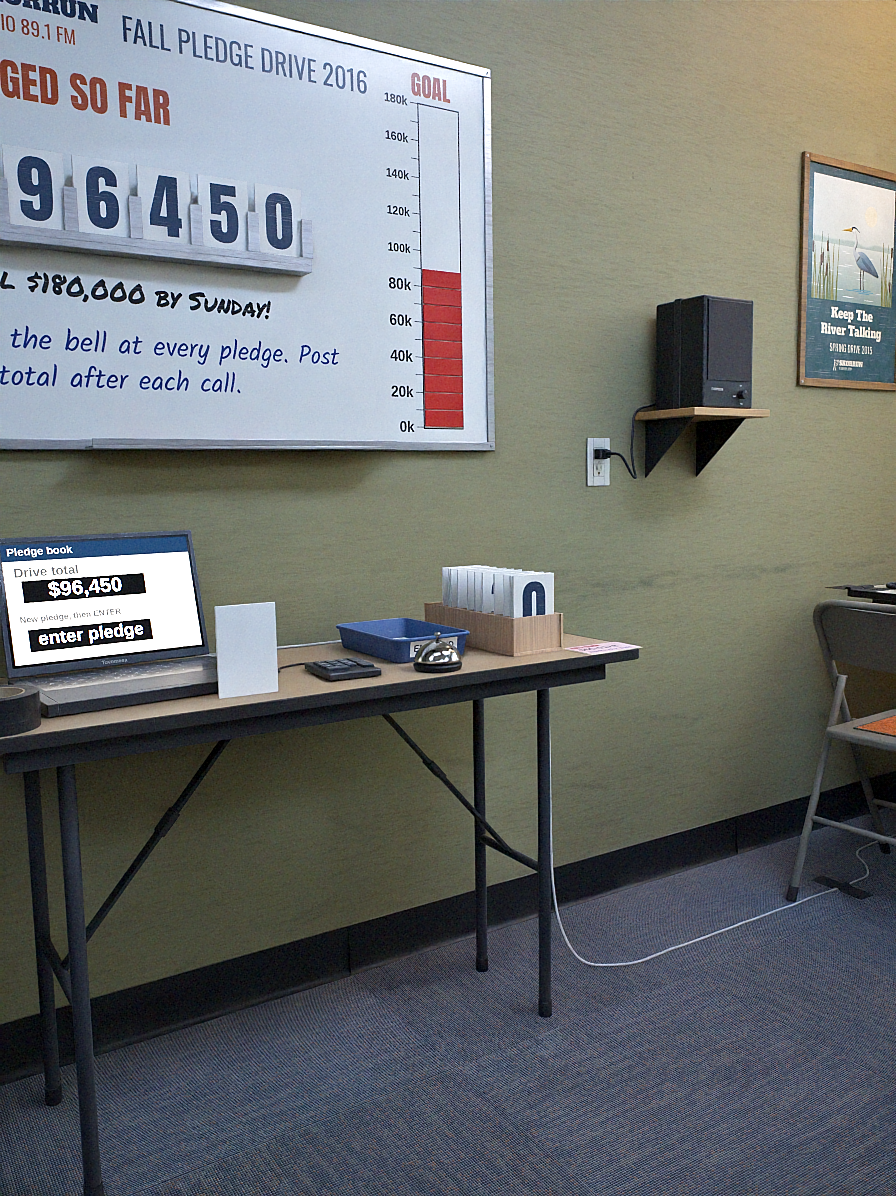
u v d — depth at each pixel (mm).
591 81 2292
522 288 2241
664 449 2430
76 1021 1436
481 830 2117
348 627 1954
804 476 2823
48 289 1695
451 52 2088
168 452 1845
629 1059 1820
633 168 2383
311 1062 1828
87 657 1633
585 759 2472
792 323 2737
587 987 2081
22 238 1628
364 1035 1915
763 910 2434
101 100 1713
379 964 2188
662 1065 1800
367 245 2009
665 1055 1831
